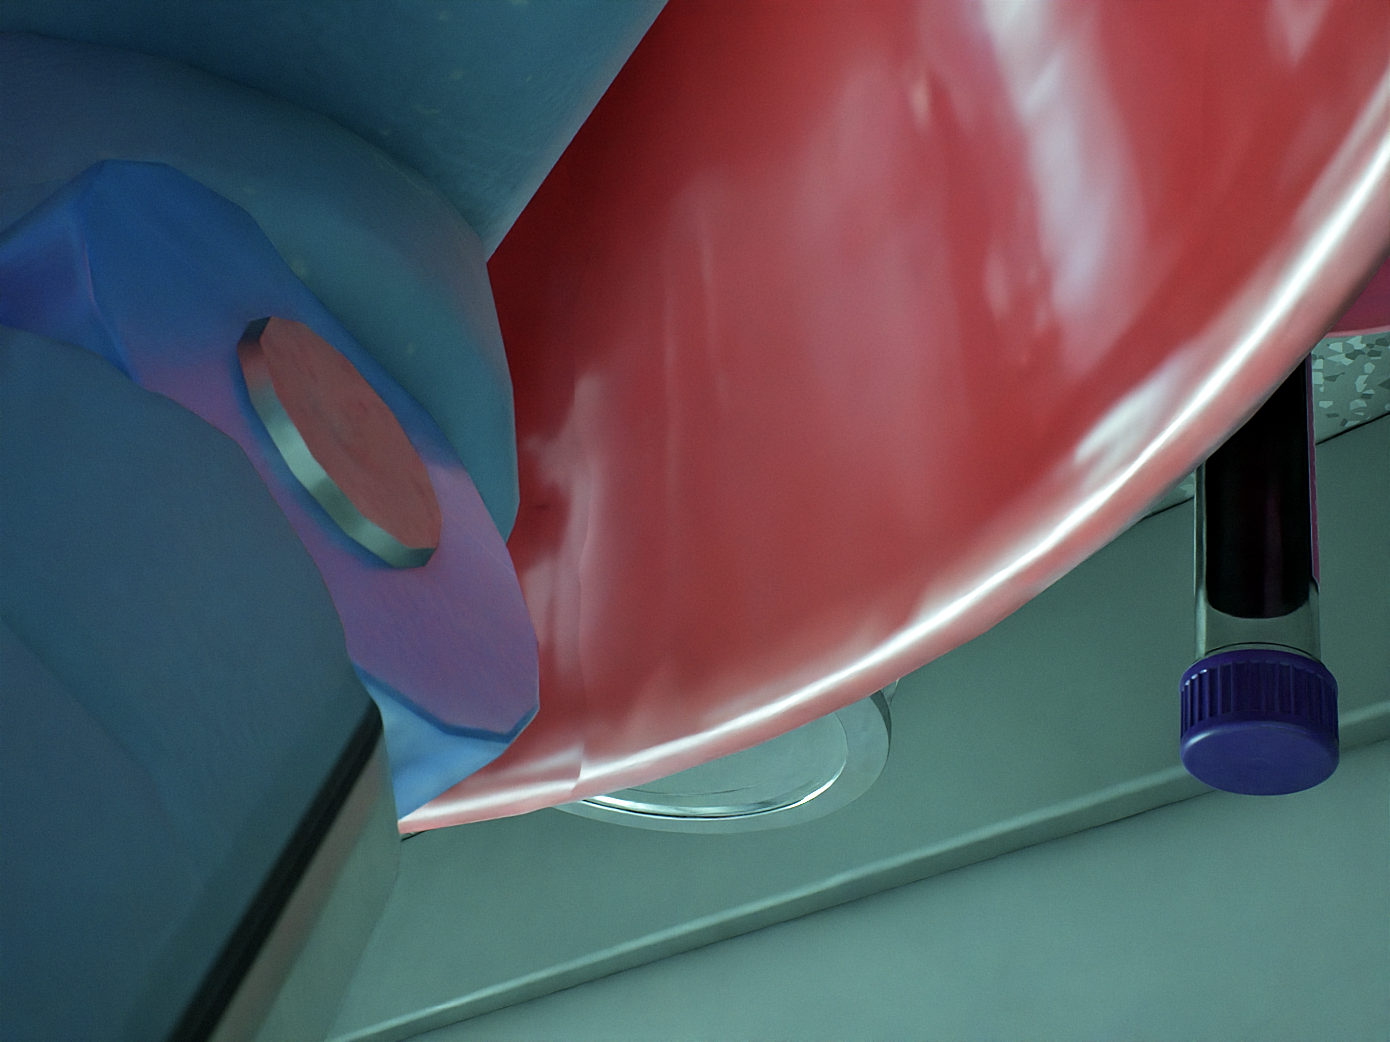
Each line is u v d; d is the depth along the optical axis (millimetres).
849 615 150
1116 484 125
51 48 53
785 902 420
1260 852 339
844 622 150
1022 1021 364
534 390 191
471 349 53
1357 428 353
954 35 152
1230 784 255
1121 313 126
